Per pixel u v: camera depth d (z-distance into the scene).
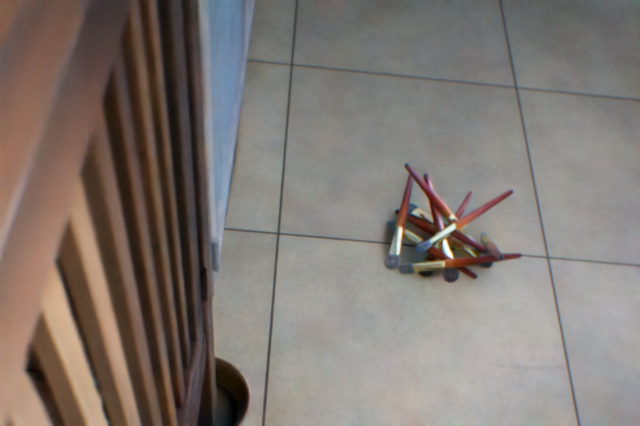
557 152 1.170
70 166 0.214
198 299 0.600
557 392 0.920
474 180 1.117
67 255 0.252
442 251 0.998
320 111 1.172
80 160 0.224
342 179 1.092
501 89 1.245
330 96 1.194
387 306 0.969
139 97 0.330
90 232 0.258
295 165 1.099
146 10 0.334
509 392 0.913
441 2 1.373
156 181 0.383
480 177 1.122
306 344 0.925
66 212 0.214
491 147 1.162
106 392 0.334
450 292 0.992
